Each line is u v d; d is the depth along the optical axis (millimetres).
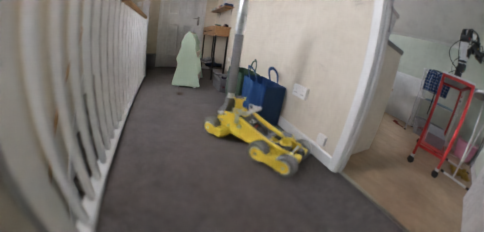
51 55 329
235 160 1029
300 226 641
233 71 1146
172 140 1118
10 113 160
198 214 653
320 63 1116
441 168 1084
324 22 1039
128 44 1283
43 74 1145
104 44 745
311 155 1174
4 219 124
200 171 898
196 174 872
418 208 672
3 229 113
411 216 628
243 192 804
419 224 565
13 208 154
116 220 531
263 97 1395
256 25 1903
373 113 1137
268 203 754
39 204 207
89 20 504
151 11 2894
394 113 2641
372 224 624
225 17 2864
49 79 1260
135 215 578
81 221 429
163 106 1598
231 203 733
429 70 1626
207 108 1702
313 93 1195
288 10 1374
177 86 2250
